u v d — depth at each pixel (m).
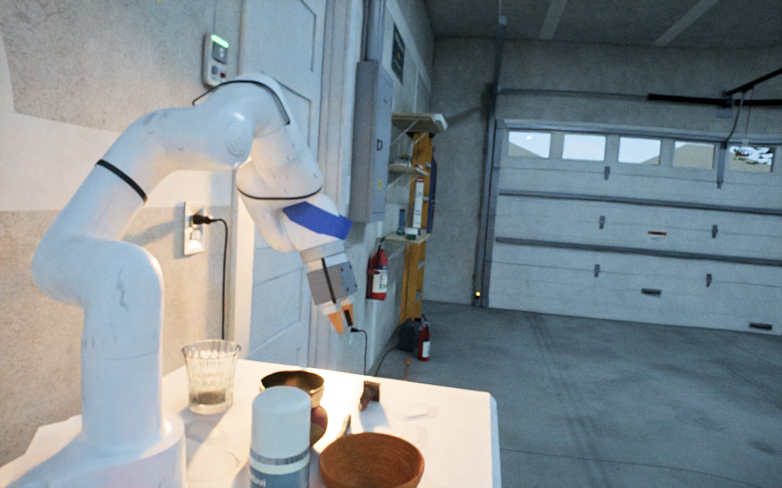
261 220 0.705
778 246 4.744
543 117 5.107
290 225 0.737
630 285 5.045
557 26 4.613
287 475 0.386
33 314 0.691
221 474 0.551
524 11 4.316
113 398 0.441
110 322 0.432
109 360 0.437
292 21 1.783
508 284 5.269
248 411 0.722
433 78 5.275
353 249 2.537
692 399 2.981
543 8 4.203
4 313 0.653
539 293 5.219
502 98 5.164
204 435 0.634
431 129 3.496
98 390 0.439
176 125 0.537
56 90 0.698
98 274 0.432
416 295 4.222
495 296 5.305
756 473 2.187
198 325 1.151
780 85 4.672
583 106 5.025
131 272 0.440
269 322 1.811
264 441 0.382
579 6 4.070
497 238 5.201
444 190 5.356
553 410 2.752
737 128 4.764
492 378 3.200
